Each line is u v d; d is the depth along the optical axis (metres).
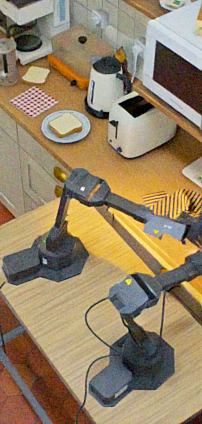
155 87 2.192
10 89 2.837
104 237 2.360
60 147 2.599
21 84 2.861
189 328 2.116
